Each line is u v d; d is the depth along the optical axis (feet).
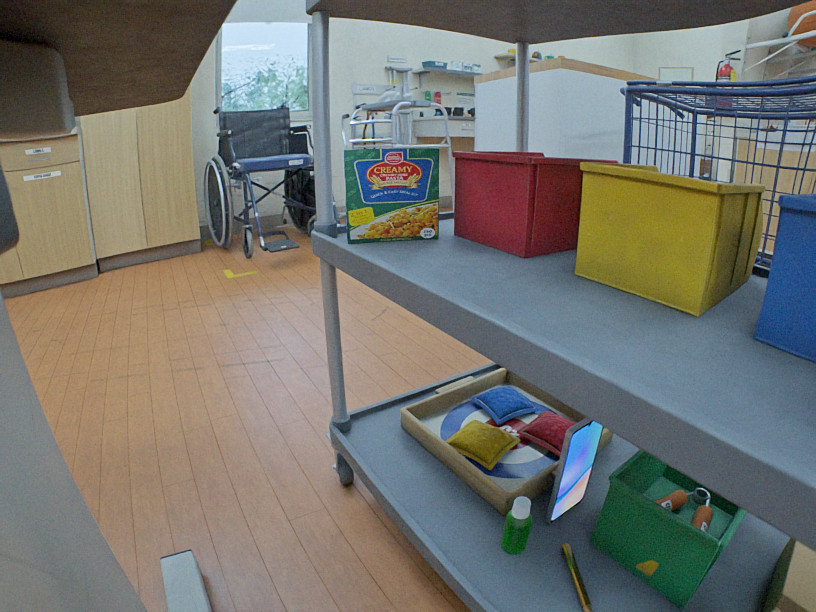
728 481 0.598
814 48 7.371
